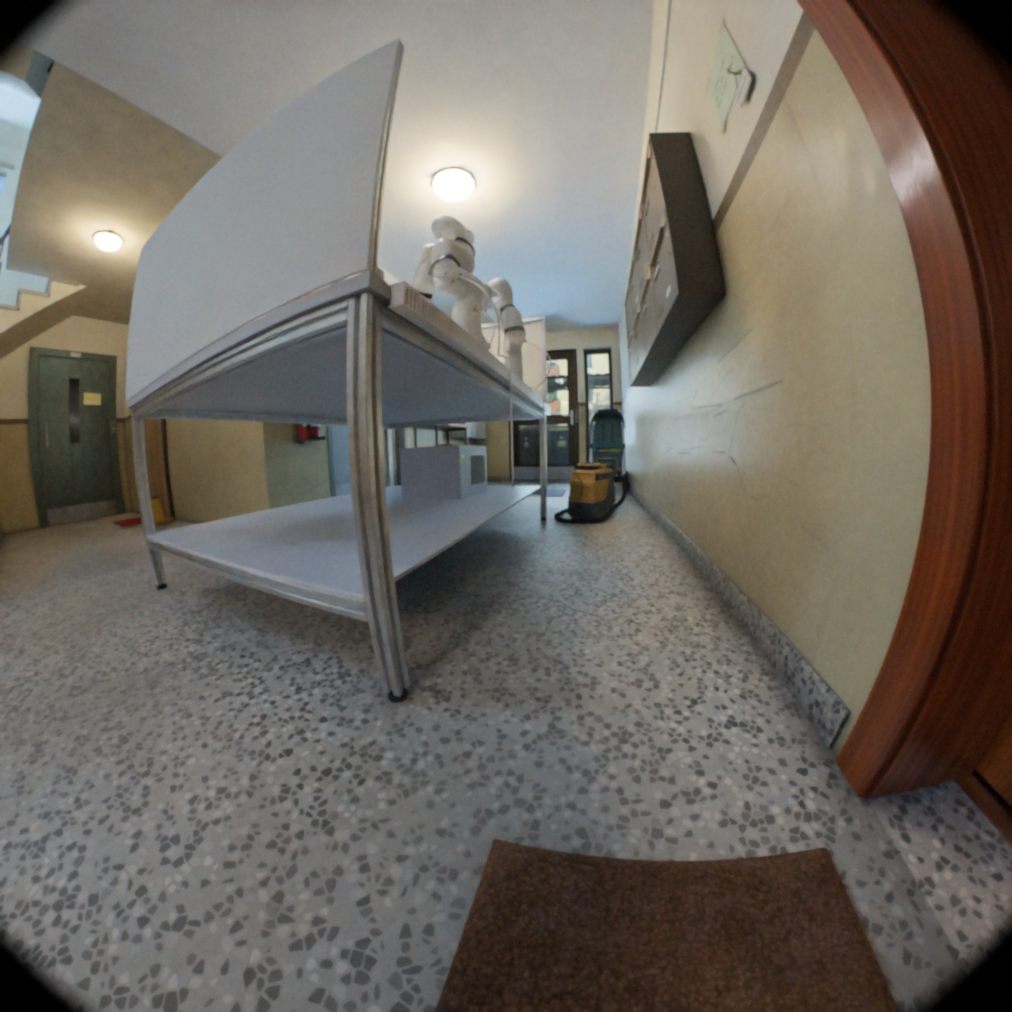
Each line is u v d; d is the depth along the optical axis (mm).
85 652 452
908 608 224
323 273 418
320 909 169
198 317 546
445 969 131
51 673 342
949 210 105
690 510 1286
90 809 161
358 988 102
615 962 125
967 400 150
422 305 504
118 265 1519
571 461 4953
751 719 408
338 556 705
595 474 2089
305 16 435
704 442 1100
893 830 144
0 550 973
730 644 635
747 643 625
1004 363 110
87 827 138
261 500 1807
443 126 1171
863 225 232
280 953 114
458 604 952
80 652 445
